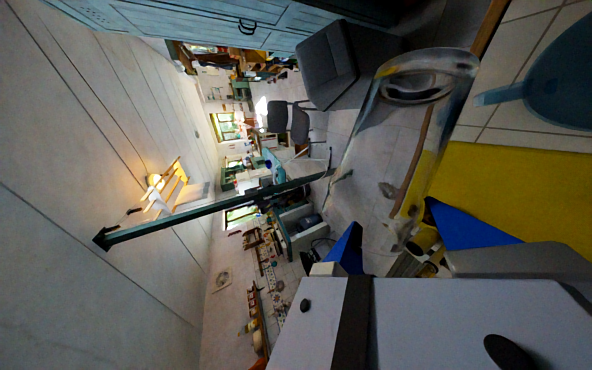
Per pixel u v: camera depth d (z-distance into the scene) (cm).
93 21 77.5
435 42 83.9
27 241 61.8
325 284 7.6
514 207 23.5
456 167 28.7
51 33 93.3
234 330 175.9
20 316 55.5
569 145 18.5
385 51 84.6
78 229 80.0
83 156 93.2
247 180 396.4
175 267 157.1
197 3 66.9
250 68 250.6
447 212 7.4
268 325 178.1
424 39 87.8
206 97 624.3
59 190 76.8
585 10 16.1
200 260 220.4
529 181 21.7
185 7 68.8
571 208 19.3
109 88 129.9
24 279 58.5
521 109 21.0
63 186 78.9
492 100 23.0
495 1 20.7
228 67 327.3
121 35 169.4
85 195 88.4
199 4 67.6
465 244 5.6
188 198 155.6
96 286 81.9
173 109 274.7
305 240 237.9
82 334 71.2
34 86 77.7
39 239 65.3
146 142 163.6
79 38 112.7
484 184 25.9
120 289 94.4
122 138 129.8
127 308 95.7
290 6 70.3
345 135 168.9
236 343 166.4
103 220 95.0
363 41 77.3
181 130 288.6
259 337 157.4
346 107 109.6
